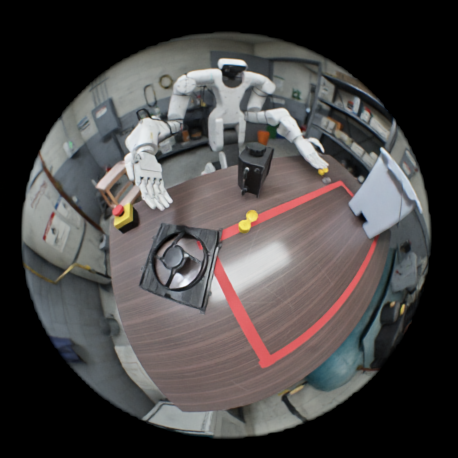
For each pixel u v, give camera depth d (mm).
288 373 155
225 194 400
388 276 340
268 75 811
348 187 456
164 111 1323
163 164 1898
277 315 240
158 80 670
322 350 171
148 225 354
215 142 645
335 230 335
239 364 185
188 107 1154
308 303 245
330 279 266
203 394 130
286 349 195
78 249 484
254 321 237
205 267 269
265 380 153
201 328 231
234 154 733
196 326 233
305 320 225
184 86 256
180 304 256
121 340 693
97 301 804
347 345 251
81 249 516
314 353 173
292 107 1877
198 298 247
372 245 299
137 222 356
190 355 196
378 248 289
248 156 309
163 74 586
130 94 646
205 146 2135
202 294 252
